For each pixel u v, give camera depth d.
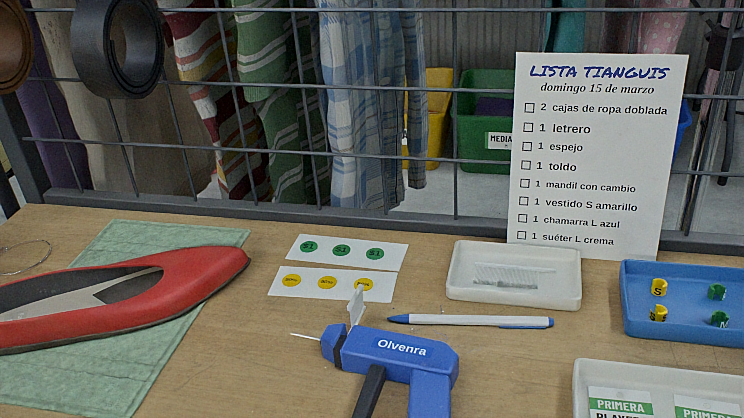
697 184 0.634
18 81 0.693
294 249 0.715
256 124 1.013
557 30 0.695
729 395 0.515
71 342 0.613
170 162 1.103
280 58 0.813
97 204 0.815
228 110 0.924
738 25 0.852
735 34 0.851
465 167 2.553
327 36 0.717
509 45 2.992
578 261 0.641
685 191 0.995
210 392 0.560
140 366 0.587
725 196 2.315
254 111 1.011
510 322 0.594
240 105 0.947
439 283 0.654
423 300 0.635
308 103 0.973
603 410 0.510
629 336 0.578
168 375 0.579
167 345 0.606
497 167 2.519
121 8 0.637
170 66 1.065
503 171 2.524
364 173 0.881
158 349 0.603
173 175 1.116
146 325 0.622
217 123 0.866
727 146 2.309
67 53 0.819
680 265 0.621
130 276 0.678
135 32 0.658
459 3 2.954
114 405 0.552
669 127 0.596
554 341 0.579
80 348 0.611
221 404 0.549
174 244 0.736
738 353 0.553
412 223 0.724
